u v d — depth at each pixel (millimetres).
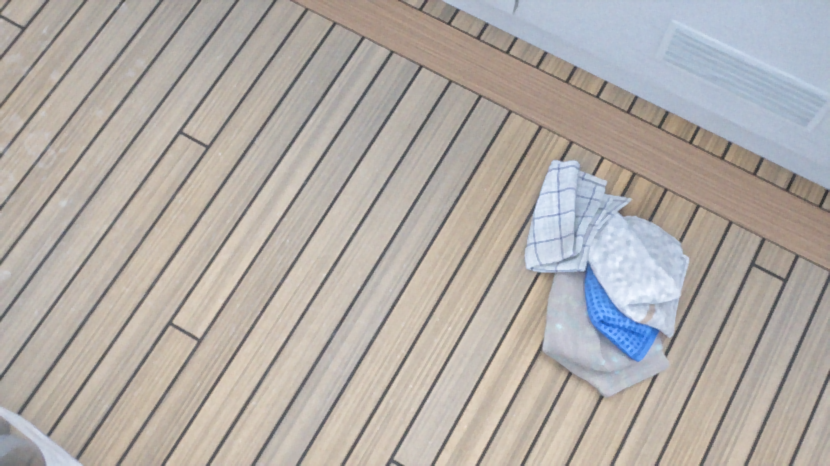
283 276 1375
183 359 1333
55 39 1504
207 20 1517
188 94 1473
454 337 1346
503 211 1411
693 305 1364
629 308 1293
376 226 1402
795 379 1329
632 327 1305
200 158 1436
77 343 1339
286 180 1425
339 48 1502
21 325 1347
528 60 1497
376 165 1435
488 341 1345
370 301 1363
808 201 1421
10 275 1372
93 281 1370
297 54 1498
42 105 1465
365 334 1347
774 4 1120
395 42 1506
